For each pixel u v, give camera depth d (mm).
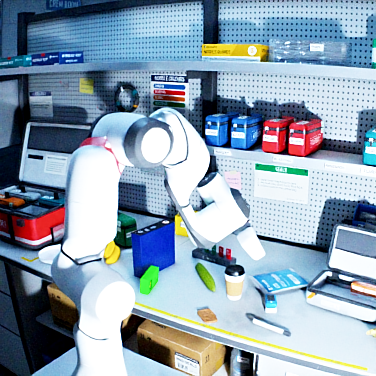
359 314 1263
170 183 1046
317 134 1601
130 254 1701
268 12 1646
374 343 1157
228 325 1253
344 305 1285
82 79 2156
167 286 1468
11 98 2324
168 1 1801
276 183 1823
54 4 3569
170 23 1849
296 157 1519
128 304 852
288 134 1620
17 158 3555
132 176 2165
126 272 1554
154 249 1527
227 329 1234
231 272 1354
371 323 1256
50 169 2043
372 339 1176
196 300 1386
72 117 2254
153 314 1309
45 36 2207
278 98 1725
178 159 978
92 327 873
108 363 936
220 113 1712
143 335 1592
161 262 1572
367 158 1420
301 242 1844
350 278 1425
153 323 1625
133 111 2011
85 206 830
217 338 1219
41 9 3453
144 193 2157
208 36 1743
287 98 1709
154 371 1128
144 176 2130
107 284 832
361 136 1616
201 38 1804
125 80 2035
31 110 2392
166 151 866
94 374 929
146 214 2267
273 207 1861
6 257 1621
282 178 1806
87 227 839
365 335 1197
